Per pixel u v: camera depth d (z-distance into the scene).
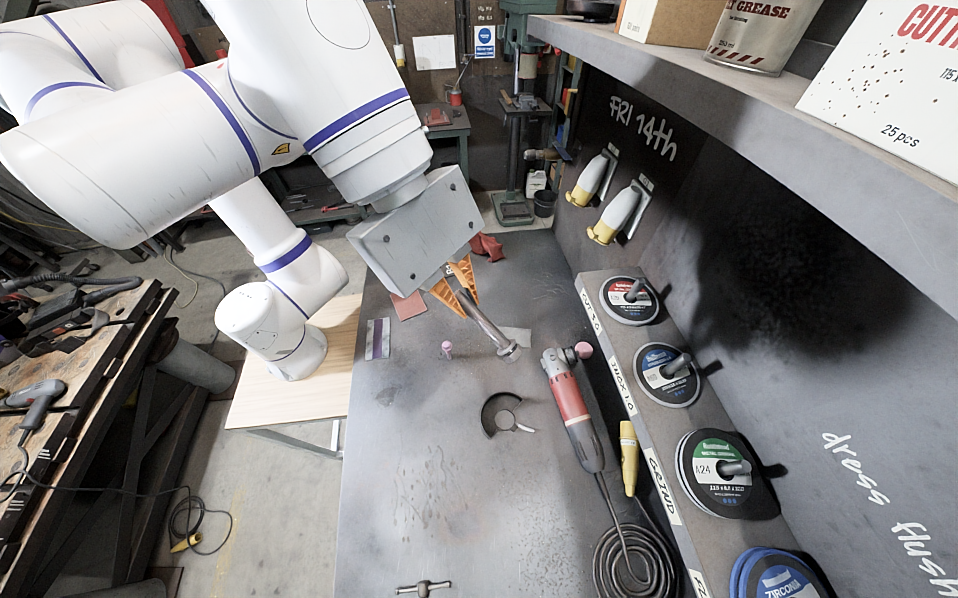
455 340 0.795
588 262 0.820
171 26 1.410
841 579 0.229
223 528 1.149
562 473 0.584
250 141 0.216
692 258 0.423
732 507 0.294
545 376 0.726
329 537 1.156
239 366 1.674
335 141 0.185
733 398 0.369
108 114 0.148
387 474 0.586
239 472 1.307
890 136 0.113
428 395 0.698
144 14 0.370
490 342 0.785
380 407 0.679
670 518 0.326
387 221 0.238
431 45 1.784
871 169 0.113
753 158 0.173
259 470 1.319
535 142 2.507
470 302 0.356
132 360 0.963
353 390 0.705
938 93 0.094
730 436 0.345
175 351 1.252
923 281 0.100
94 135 0.143
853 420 0.226
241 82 0.178
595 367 0.738
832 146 0.127
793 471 0.285
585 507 0.541
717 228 0.369
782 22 0.183
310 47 0.148
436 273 0.299
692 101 0.213
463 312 0.352
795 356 0.280
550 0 1.269
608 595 0.442
